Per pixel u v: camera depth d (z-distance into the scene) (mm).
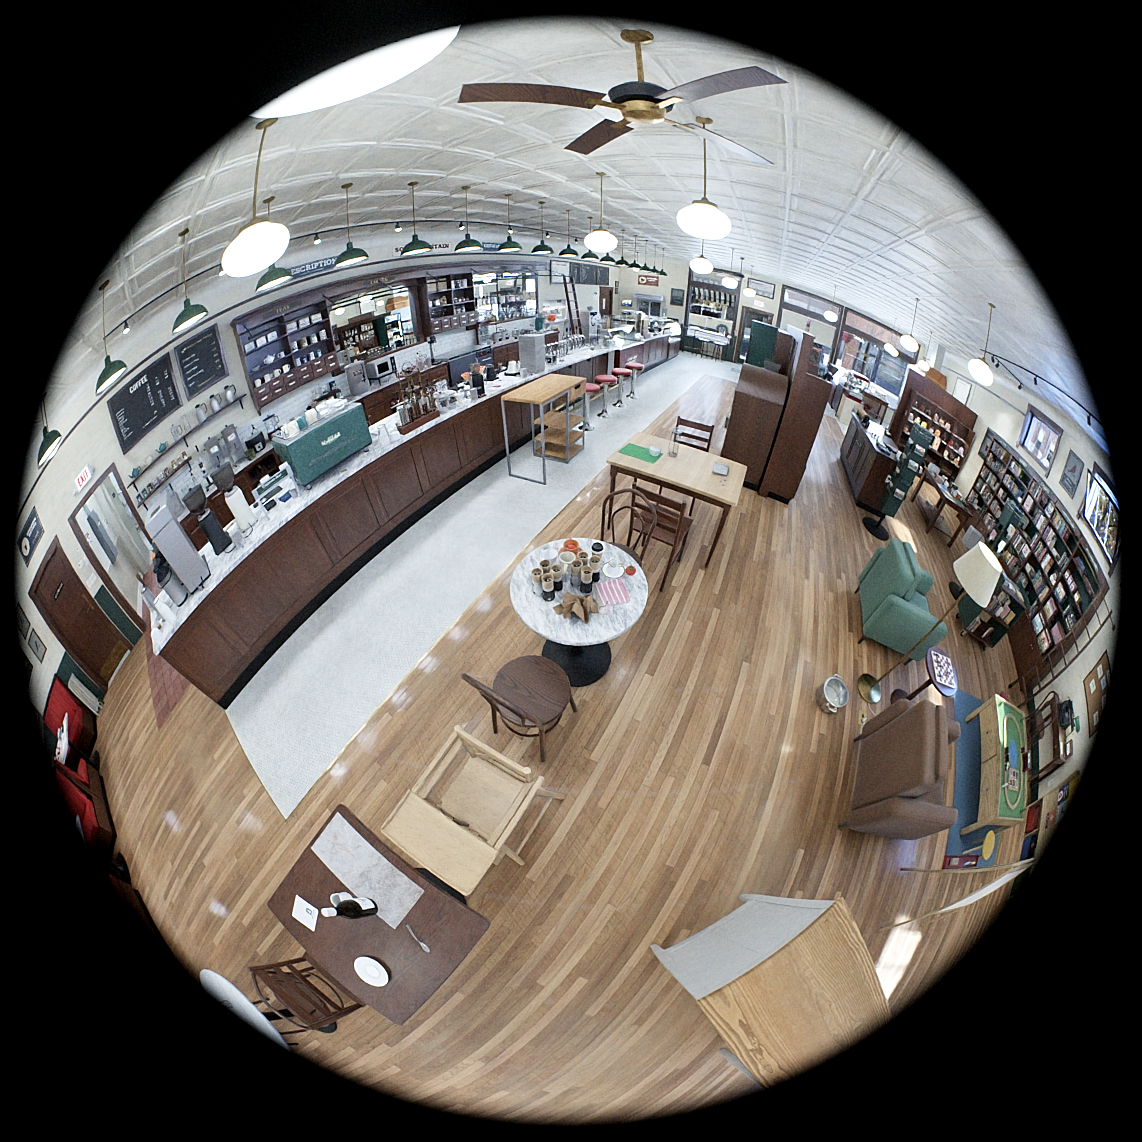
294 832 1288
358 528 2743
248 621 1928
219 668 1700
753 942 623
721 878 1269
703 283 8449
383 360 4279
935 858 772
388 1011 323
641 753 1863
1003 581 1467
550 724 2004
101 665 1234
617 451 2836
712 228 1201
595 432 4840
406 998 406
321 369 3536
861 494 3641
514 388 3848
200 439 2447
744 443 3548
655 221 3778
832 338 7325
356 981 400
